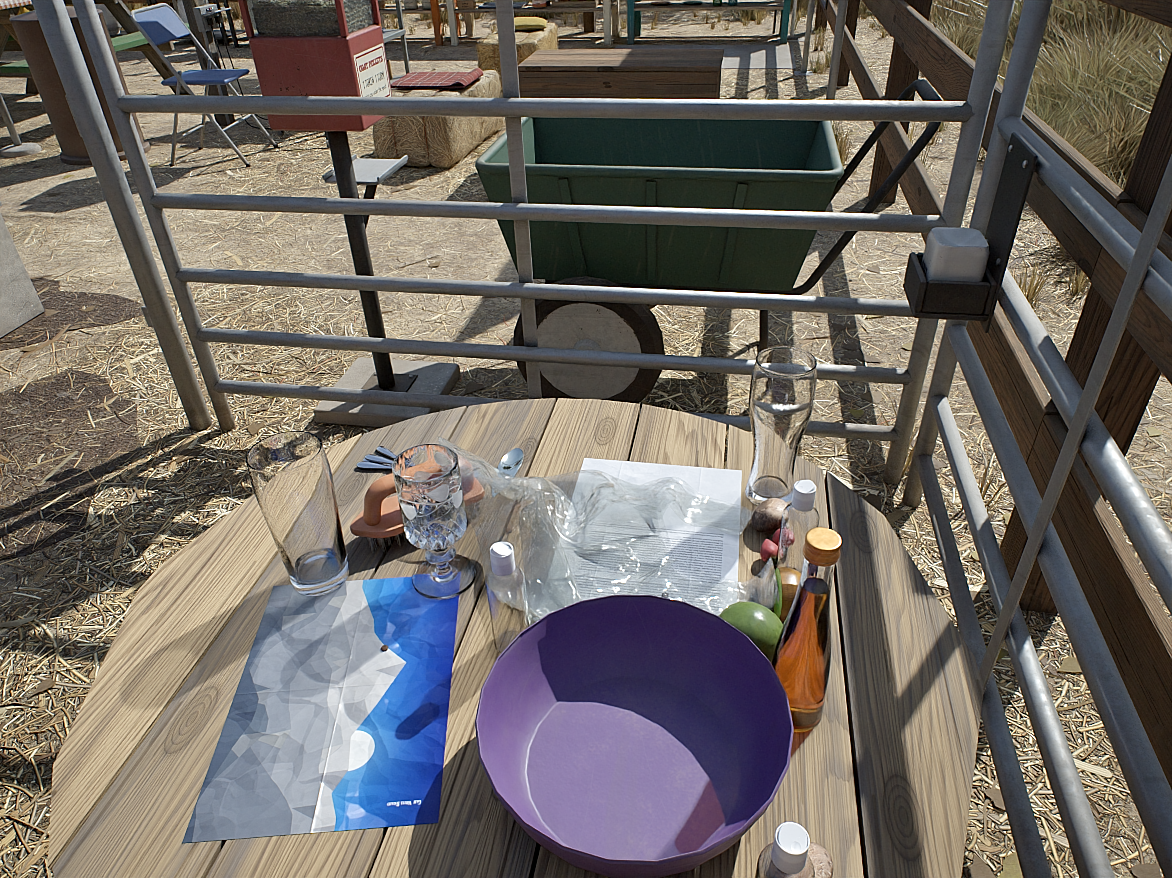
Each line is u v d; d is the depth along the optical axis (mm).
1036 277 3013
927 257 1405
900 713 746
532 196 2053
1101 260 1286
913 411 1893
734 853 644
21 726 1504
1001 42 1446
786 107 1571
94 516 2010
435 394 2349
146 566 1854
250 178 4367
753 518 952
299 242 3545
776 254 2058
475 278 3161
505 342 2711
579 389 2265
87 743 746
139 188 1916
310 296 3067
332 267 3297
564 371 2243
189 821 680
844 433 1960
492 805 683
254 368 2614
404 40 5651
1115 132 3883
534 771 705
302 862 648
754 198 1956
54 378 2596
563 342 2193
